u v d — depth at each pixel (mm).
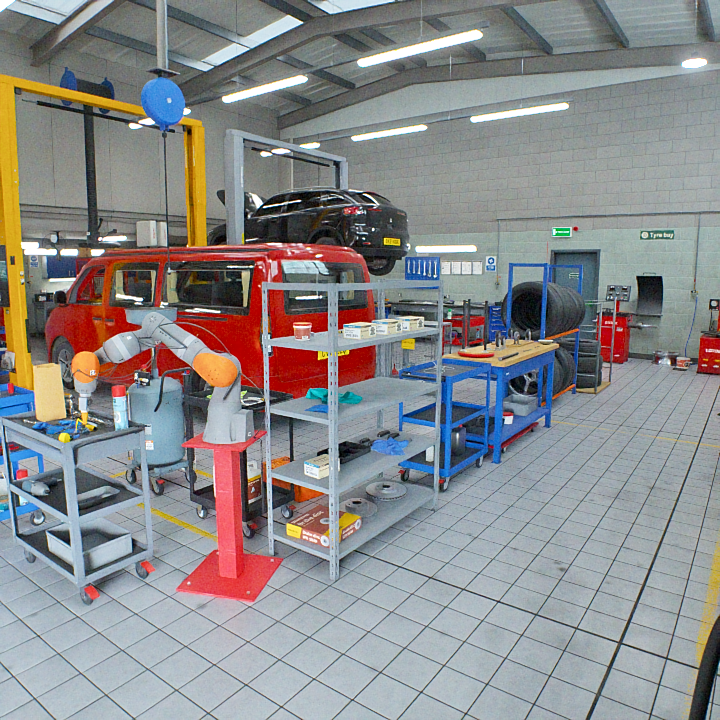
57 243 10993
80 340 7283
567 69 10568
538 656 2392
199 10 9675
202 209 9264
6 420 2949
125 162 11742
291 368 5482
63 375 7779
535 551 3322
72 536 2631
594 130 10591
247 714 2066
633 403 7044
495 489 4283
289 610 2738
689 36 9433
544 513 3849
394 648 2457
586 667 2314
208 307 5652
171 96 4557
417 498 3772
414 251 13278
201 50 11217
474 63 11719
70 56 10549
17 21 9313
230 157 9735
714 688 2159
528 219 11579
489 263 12203
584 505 3974
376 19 9262
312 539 3144
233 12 9859
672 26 9160
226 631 2565
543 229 11421
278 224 10278
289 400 3540
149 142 12149
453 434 4612
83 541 3105
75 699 2109
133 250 6712
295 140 15018
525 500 4073
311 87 13679
